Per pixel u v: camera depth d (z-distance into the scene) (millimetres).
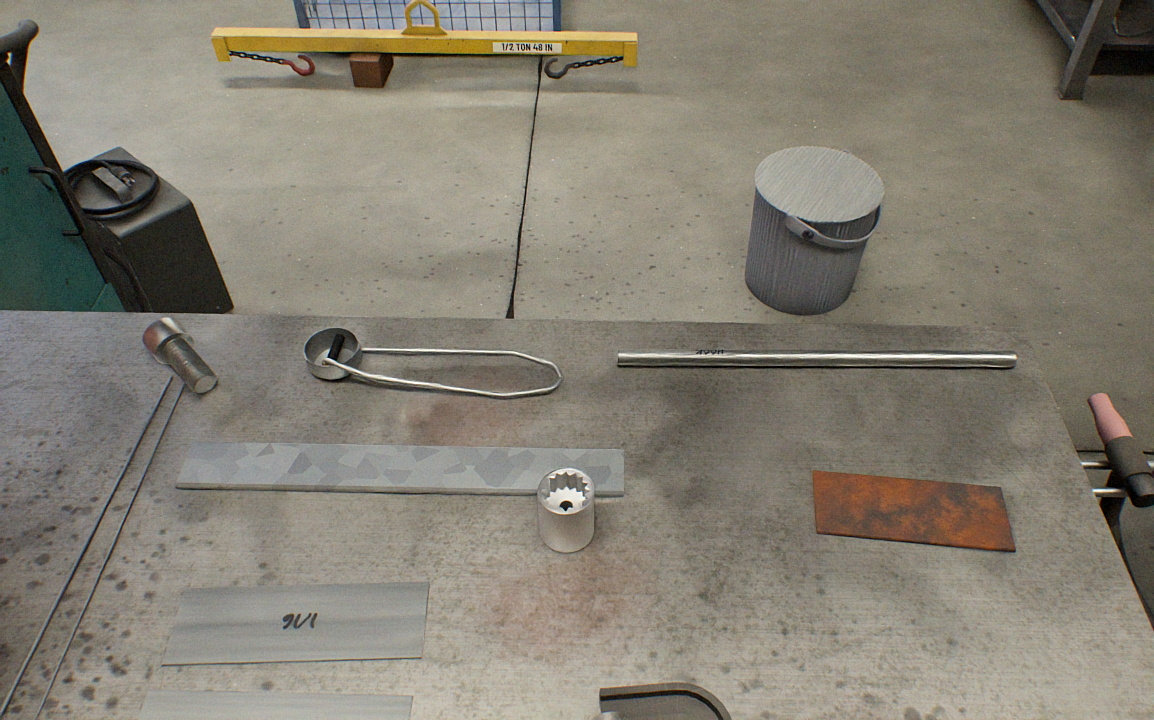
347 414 671
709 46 2886
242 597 567
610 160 2454
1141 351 1966
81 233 1442
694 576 579
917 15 3034
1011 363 697
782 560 587
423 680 532
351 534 600
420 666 538
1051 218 2284
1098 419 695
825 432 660
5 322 736
